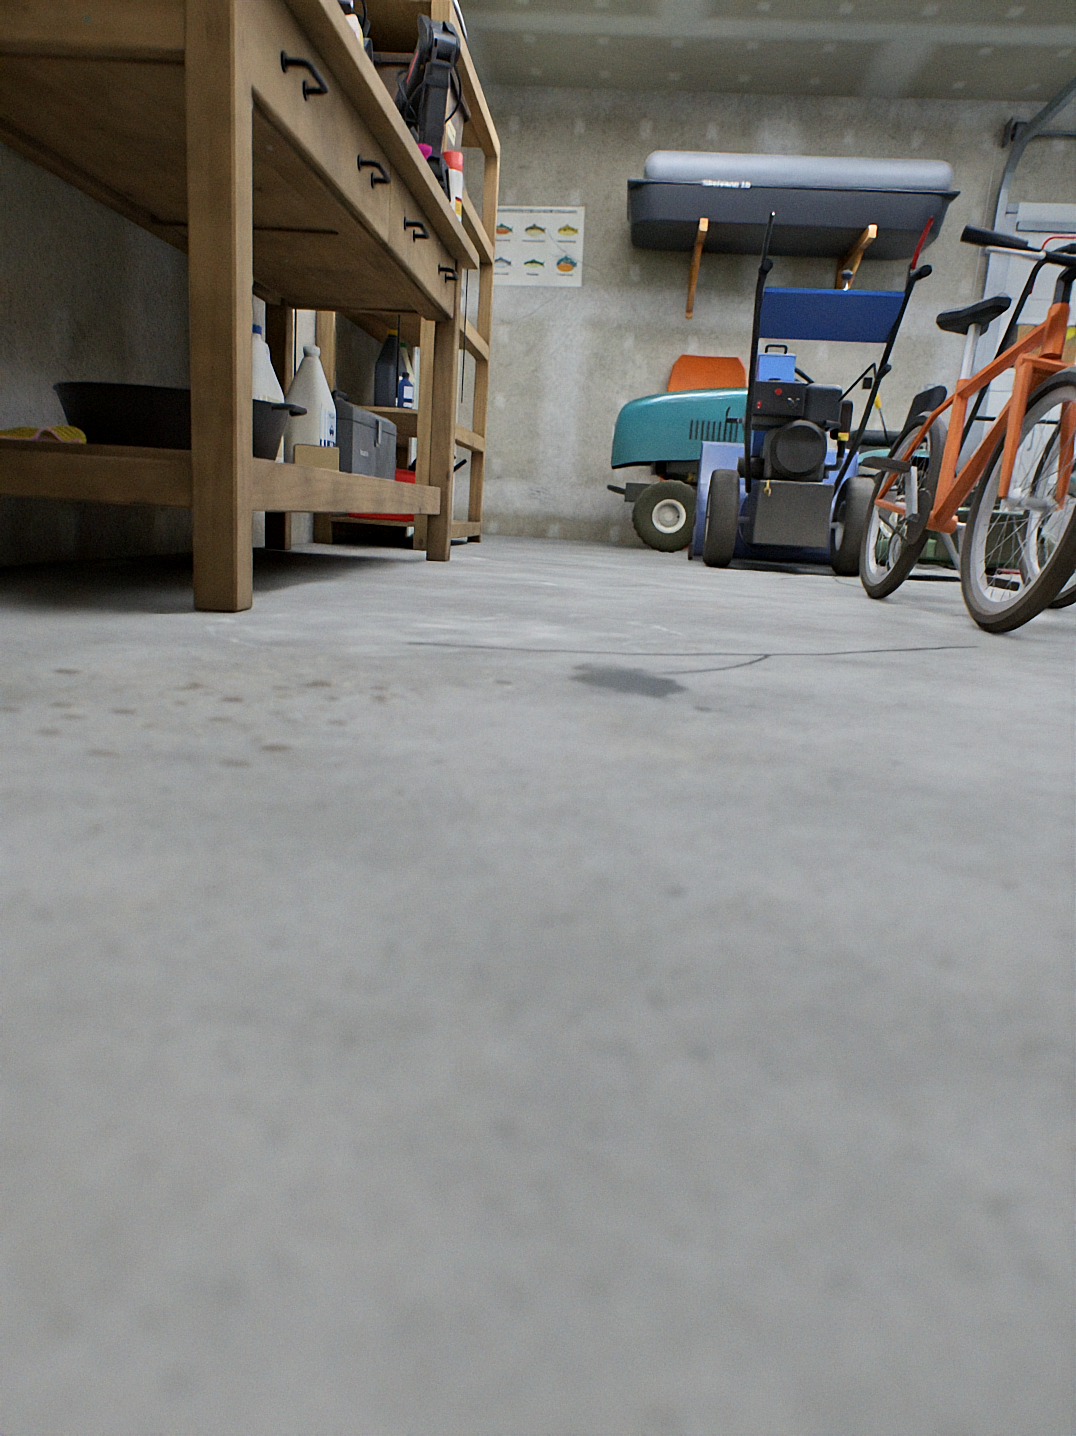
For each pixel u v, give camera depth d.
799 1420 0.188
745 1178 0.256
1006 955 0.404
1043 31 4.982
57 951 0.354
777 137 5.911
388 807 0.545
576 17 5.119
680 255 6.084
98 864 0.437
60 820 0.490
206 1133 0.260
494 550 4.035
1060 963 0.400
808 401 3.618
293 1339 0.198
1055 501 1.794
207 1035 0.306
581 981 0.357
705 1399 0.191
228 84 1.235
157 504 1.361
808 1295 0.218
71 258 1.974
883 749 0.775
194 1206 0.233
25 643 1.006
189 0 1.220
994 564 3.822
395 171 2.068
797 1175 0.258
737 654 1.281
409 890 0.430
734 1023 0.334
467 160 6.049
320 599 1.635
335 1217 0.232
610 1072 0.300
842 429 3.713
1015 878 0.498
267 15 1.346
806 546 3.661
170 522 2.483
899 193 5.216
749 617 1.819
